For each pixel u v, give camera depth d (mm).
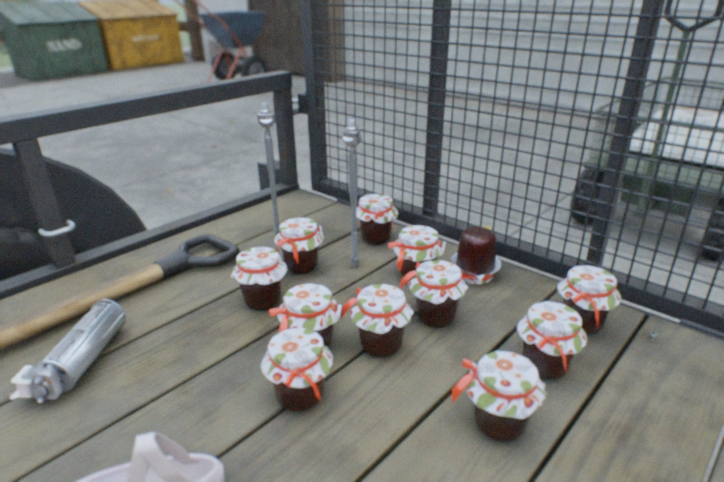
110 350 821
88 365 755
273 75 1262
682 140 1991
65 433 669
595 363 778
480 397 623
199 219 1230
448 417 686
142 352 812
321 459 628
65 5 5818
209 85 1146
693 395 717
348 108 4207
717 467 612
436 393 725
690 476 602
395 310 748
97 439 659
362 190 1330
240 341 834
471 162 2965
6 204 1085
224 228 1209
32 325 827
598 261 947
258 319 887
